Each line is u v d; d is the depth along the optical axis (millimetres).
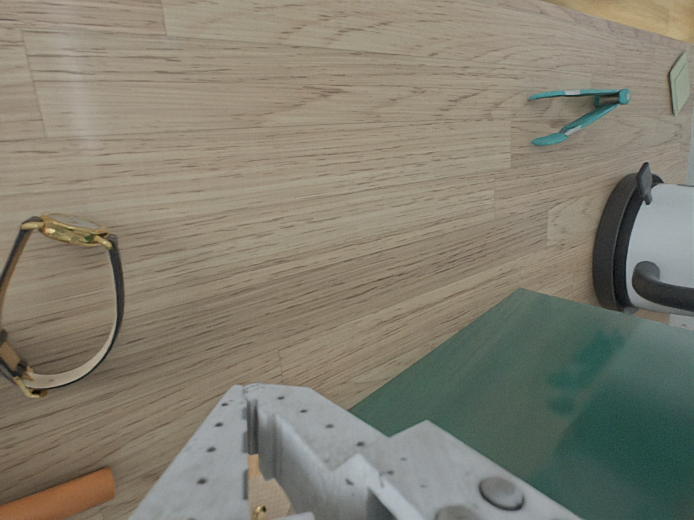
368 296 265
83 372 164
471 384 266
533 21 324
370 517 64
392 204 265
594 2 2065
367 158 247
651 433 201
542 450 207
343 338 258
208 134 191
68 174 161
